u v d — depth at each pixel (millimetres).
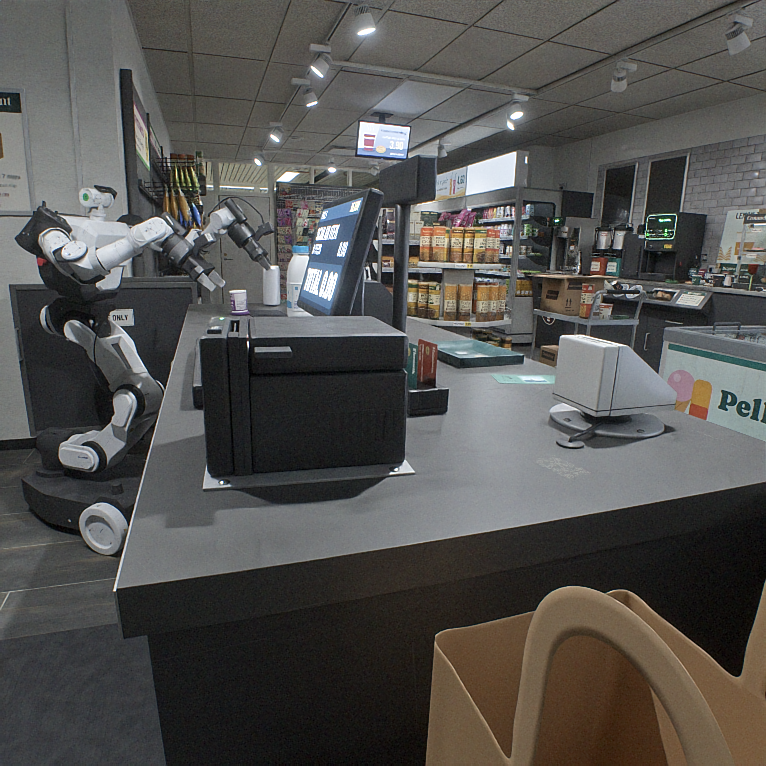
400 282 955
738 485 501
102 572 1817
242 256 9165
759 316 3826
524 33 3409
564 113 5318
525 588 444
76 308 1957
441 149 6568
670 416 724
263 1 3056
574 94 4674
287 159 8583
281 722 398
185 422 647
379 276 4664
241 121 6059
